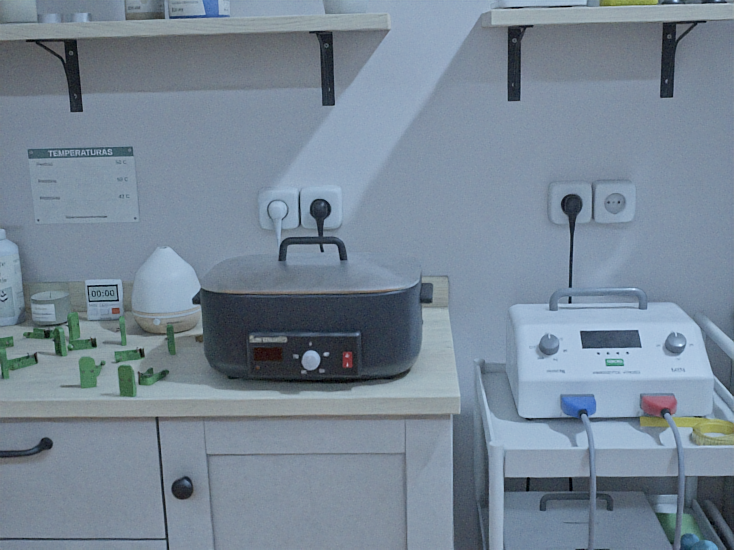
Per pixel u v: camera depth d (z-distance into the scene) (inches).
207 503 59.64
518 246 73.73
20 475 59.77
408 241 74.02
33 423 58.91
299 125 72.33
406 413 56.43
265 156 72.99
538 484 78.23
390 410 56.42
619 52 70.07
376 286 56.41
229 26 62.45
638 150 71.65
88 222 74.69
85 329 71.18
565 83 70.75
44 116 73.02
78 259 75.52
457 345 75.79
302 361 56.14
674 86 70.45
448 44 70.47
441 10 69.94
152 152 73.29
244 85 71.82
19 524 60.57
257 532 60.30
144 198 74.15
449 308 75.12
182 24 62.55
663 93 70.49
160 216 74.43
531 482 78.21
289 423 58.17
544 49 70.25
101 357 64.66
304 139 72.56
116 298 72.76
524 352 64.57
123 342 67.01
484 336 75.52
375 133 72.22
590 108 71.09
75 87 72.28
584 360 63.86
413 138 72.18
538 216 73.13
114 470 59.40
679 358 63.55
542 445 60.41
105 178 73.83
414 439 58.05
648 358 63.72
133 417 58.52
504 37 70.18
